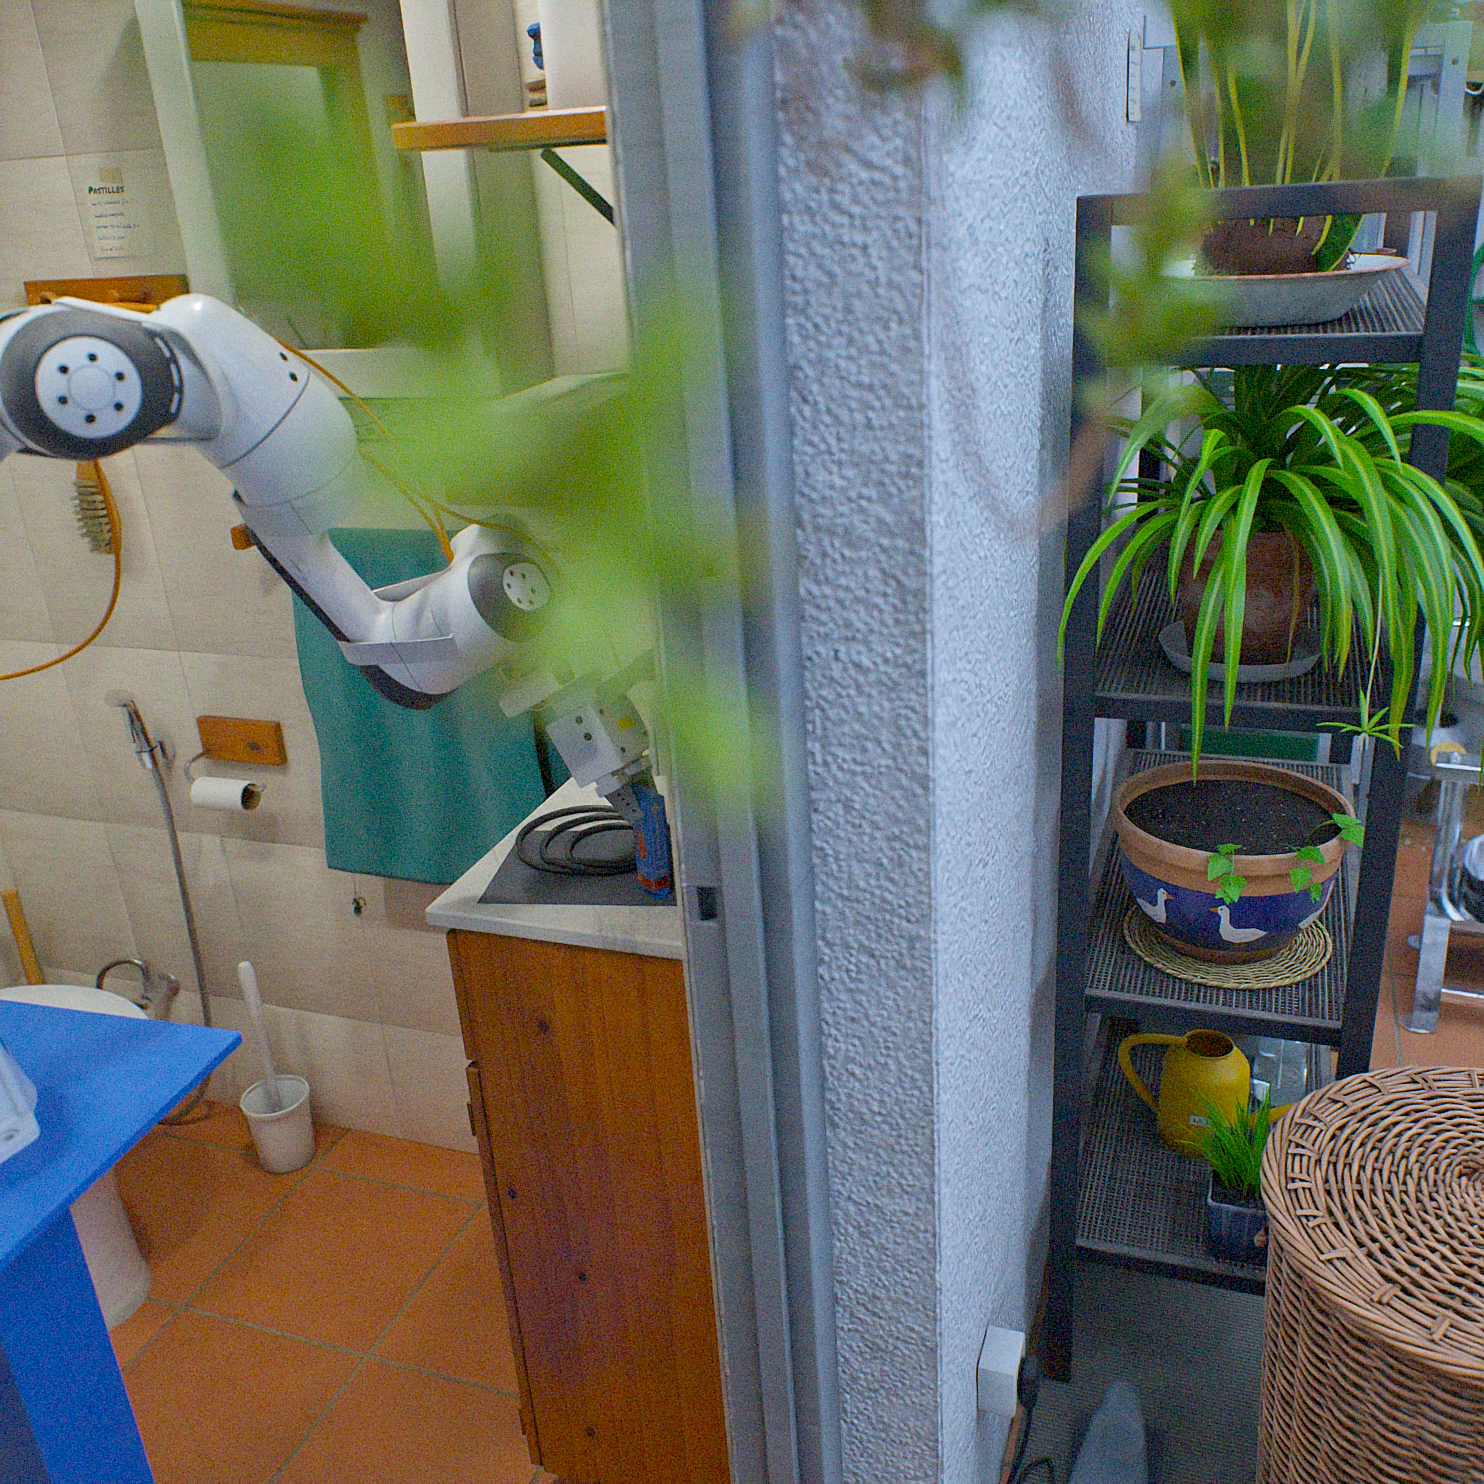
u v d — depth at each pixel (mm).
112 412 993
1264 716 1473
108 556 2181
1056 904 1869
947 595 1078
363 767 2038
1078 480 292
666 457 120
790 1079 1158
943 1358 1320
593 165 1683
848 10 889
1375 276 1371
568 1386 1654
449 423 87
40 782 2431
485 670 112
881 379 970
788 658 1035
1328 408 1374
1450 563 1227
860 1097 1214
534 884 1471
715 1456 1611
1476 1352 1175
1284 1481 1425
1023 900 1579
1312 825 1688
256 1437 1894
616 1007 1405
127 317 1052
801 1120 1171
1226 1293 2014
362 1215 2289
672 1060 1406
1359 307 1515
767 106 907
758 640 1014
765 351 939
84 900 2510
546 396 128
